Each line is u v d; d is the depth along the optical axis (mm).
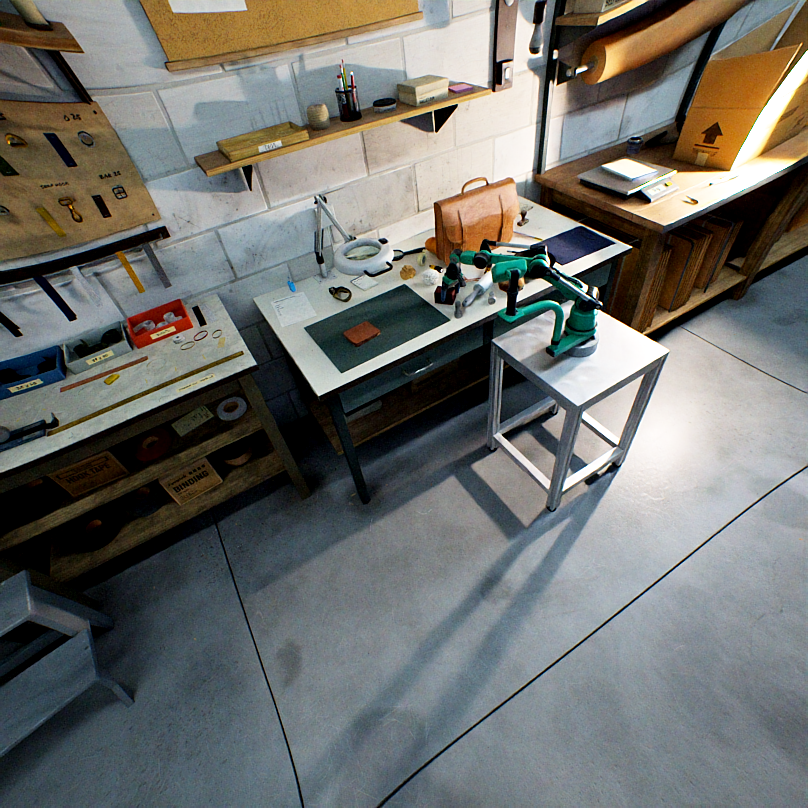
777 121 2103
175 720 1600
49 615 1520
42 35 1149
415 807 1377
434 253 2079
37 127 1346
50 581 1716
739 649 1571
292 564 1954
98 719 1643
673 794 1366
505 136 2152
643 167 2143
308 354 1665
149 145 1479
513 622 1701
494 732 1474
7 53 1292
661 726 1449
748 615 1637
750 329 2662
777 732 1449
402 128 1876
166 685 1677
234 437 1802
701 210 1949
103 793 1523
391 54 1687
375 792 1408
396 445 2341
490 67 1912
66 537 1915
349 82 1669
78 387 1544
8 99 1321
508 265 1283
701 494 1975
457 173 2138
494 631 1687
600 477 2088
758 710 1475
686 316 2804
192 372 1530
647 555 1819
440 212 1843
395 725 1516
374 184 1958
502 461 2203
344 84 1554
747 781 1389
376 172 1931
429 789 1398
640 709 1479
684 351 2594
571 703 1506
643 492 2013
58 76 1328
